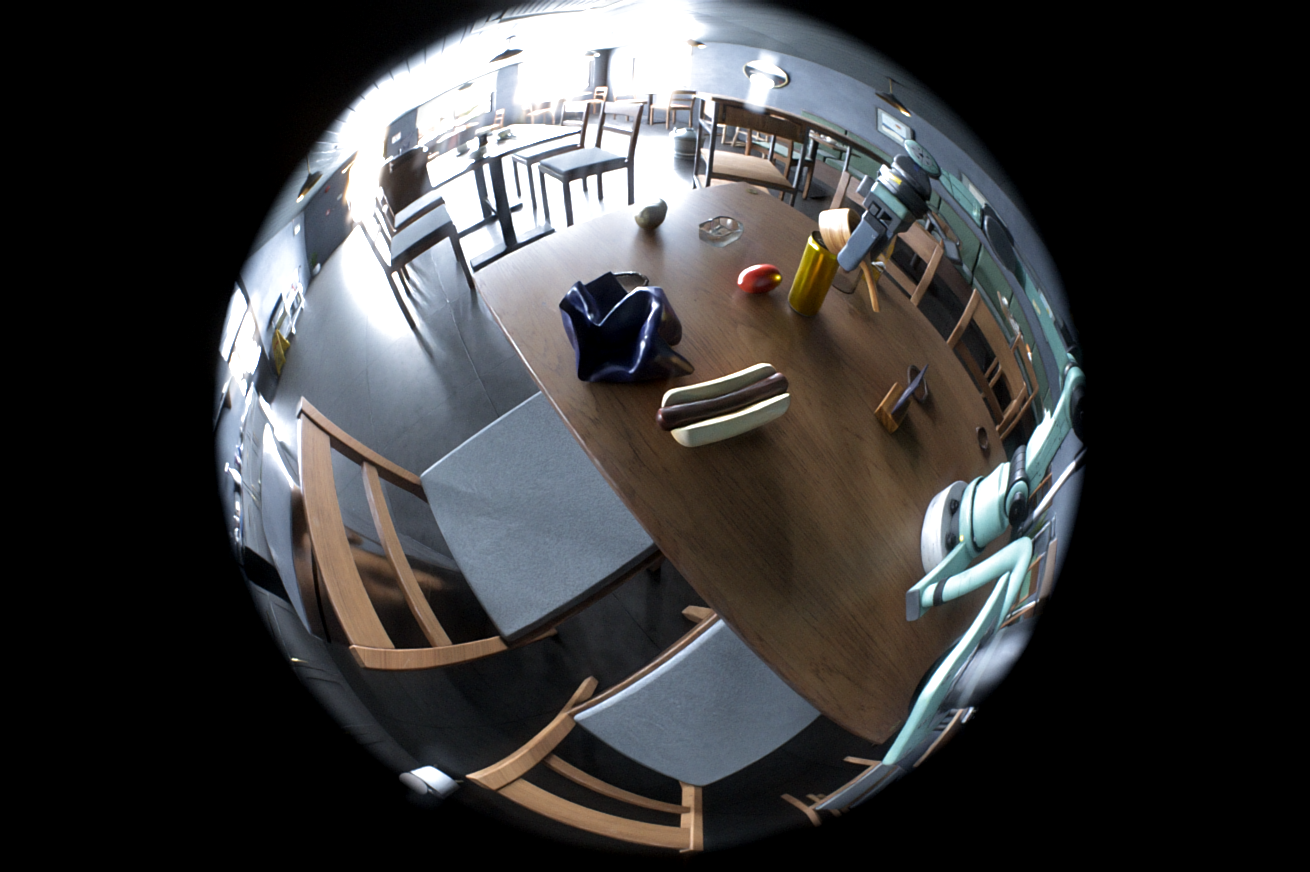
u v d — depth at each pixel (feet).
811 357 1.449
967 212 0.269
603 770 1.914
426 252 5.922
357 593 0.746
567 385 1.343
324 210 4.281
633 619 3.051
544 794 0.335
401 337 4.668
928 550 0.965
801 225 2.044
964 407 1.386
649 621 3.045
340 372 4.371
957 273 5.341
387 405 4.054
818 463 1.219
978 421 1.347
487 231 6.060
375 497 1.423
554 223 6.030
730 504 1.148
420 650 0.886
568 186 4.668
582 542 1.952
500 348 4.499
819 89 4.404
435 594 2.013
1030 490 0.303
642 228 1.866
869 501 1.146
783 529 1.107
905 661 0.755
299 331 5.458
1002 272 2.997
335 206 5.458
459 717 2.047
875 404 1.351
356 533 1.209
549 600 1.776
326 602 0.634
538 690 2.561
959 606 0.808
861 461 1.224
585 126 5.027
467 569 1.813
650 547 1.957
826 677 0.818
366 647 0.512
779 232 1.948
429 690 2.178
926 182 0.361
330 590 0.533
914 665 0.715
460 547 1.875
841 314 1.604
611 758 2.078
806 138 3.282
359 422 3.902
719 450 1.237
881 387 1.398
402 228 4.332
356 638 0.492
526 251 1.764
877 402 1.357
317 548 0.604
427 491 2.027
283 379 4.441
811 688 0.802
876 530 1.090
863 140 5.512
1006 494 0.514
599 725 1.366
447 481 2.072
